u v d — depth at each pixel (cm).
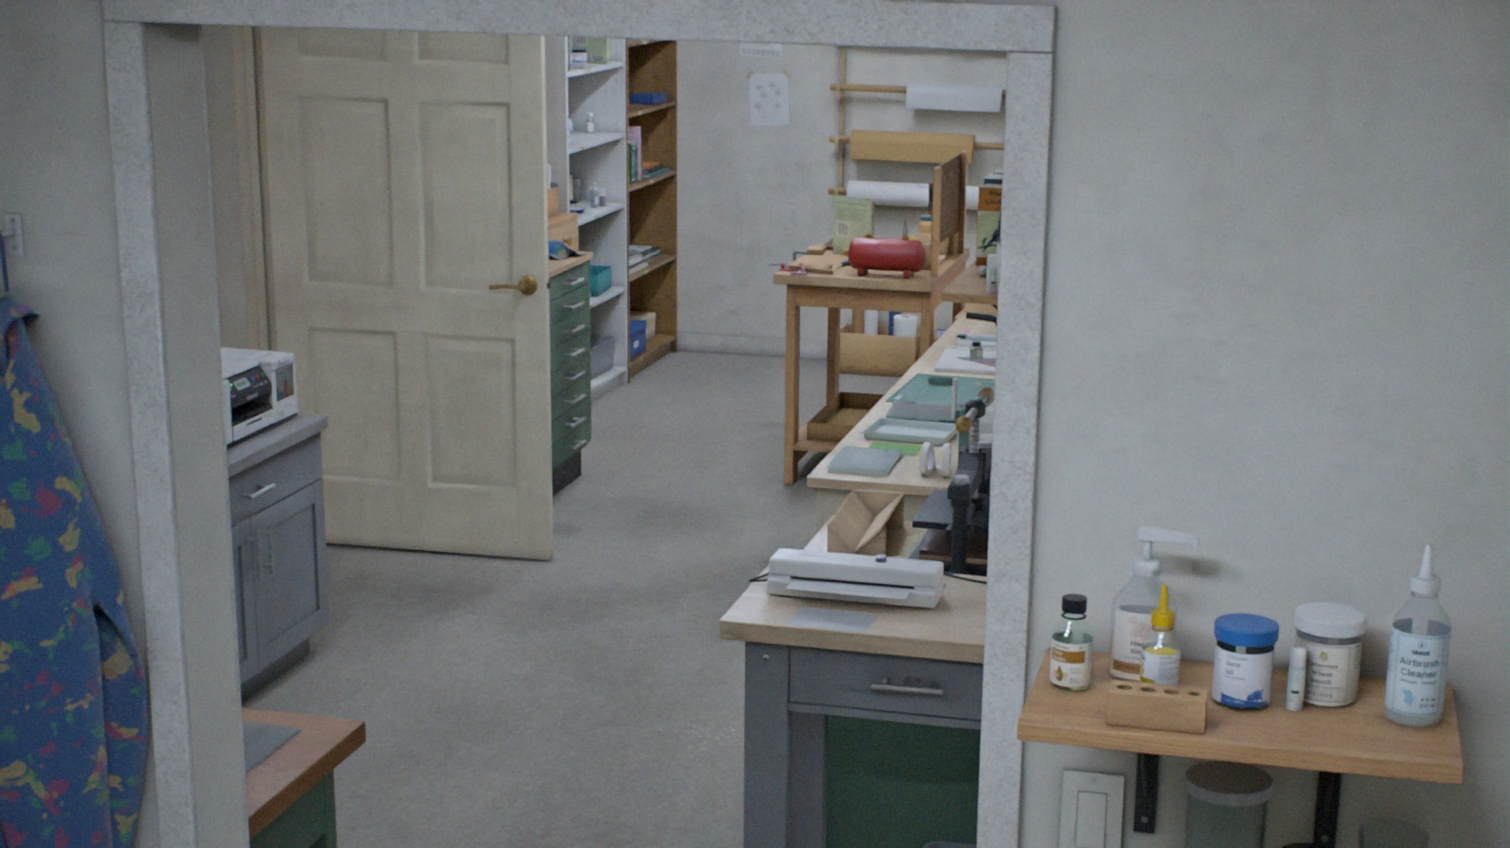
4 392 251.4
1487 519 226.8
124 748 267.6
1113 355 231.2
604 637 668.5
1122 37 222.5
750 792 423.2
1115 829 244.3
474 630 672.5
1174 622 222.0
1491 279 220.5
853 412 896.2
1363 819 238.2
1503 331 221.6
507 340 725.8
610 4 232.3
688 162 1076.4
